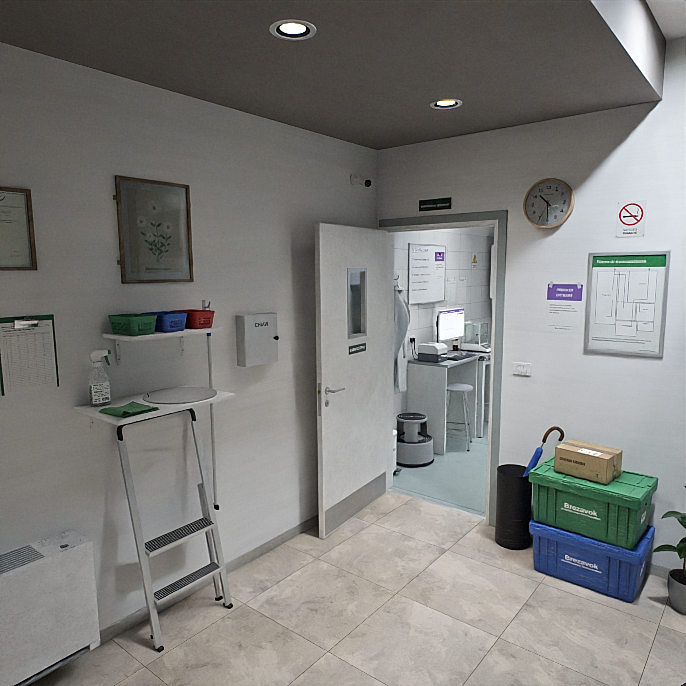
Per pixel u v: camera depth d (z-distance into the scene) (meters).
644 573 3.153
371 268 3.932
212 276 2.992
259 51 2.223
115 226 2.536
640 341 3.106
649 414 3.123
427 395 5.325
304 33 2.064
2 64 2.124
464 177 3.669
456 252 6.055
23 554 2.253
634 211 3.053
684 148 2.875
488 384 6.405
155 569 2.858
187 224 2.831
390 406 4.421
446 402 5.458
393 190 4.032
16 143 2.185
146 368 2.722
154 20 1.941
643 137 2.987
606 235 3.159
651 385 3.099
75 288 2.415
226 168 3.007
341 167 3.774
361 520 3.927
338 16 1.921
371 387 4.054
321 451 3.564
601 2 1.918
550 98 2.869
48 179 2.290
